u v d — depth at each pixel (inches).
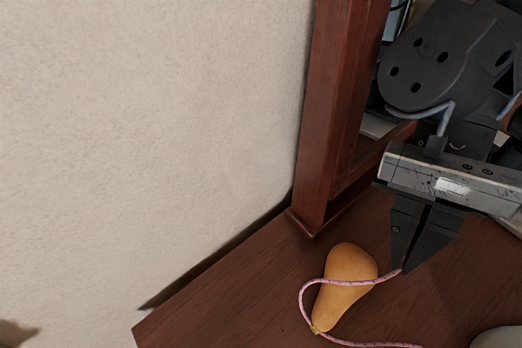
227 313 14.85
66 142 7.72
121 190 9.94
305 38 11.35
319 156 12.08
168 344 14.12
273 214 19.96
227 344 13.95
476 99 7.72
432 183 8.00
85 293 11.99
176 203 12.32
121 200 10.21
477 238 16.54
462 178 7.46
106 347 15.92
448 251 16.17
